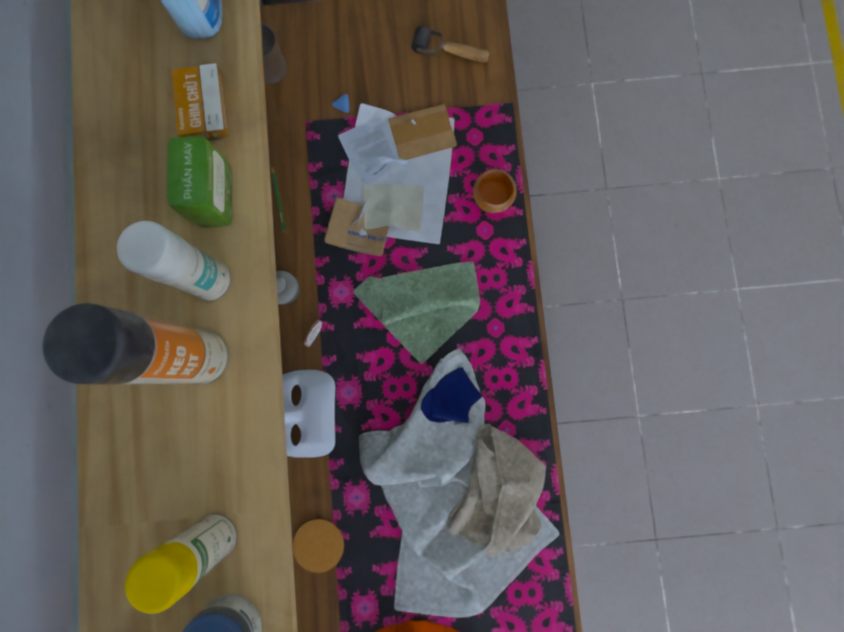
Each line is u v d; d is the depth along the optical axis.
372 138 1.187
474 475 1.067
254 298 0.661
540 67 2.124
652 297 2.009
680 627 1.868
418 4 1.228
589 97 2.106
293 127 1.194
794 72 2.113
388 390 1.121
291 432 1.113
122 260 0.500
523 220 1.163
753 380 1.969
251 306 0.660
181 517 0.630
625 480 1.929
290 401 1.067
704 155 2.074
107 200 0.678
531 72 2.121
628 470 1.933
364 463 1.054
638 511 1.916
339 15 1.226
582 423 1.955
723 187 2.058
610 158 2.076
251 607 0.611
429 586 1.069
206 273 0.591
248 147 0.685
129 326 0.436
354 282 1.149
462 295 1.124
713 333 1.991
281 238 1.164
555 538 1.083
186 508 0.632
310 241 1.162
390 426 1.112
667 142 2.082
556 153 2.080
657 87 2.109
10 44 0.680
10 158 0.661
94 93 0.696
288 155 1.186
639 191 2.059
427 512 1.061
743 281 2.014
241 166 0.682
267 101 1.202
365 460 1.056
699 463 1.935
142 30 0.706
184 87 0.664
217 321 0.658
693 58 2.123
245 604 0.608
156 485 0.635
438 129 1.185
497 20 1.221
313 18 1.225
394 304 1.129
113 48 0.703
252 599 0.619
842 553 1.894
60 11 0.791
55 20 0.777
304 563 1.076
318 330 1.124
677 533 1.906
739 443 1.942
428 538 1.052
